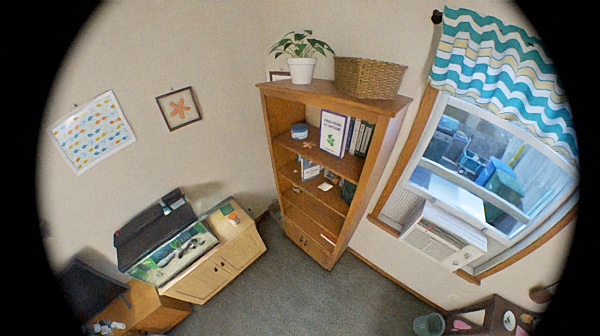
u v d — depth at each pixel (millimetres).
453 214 774
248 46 936
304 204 1272
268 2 752
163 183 927
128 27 356
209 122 1022
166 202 899
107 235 654
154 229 737
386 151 632
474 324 848
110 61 378
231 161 1336
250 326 1142
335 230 1092
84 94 336
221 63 871
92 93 372
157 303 782
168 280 822
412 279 1239
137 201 804
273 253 1734
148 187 844
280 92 665
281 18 783
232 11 708
